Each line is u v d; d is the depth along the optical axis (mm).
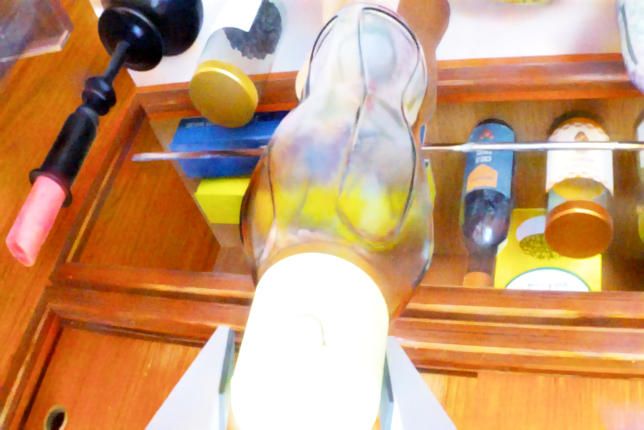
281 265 213
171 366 595
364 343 194
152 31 656
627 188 708
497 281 741
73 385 619
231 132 757
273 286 207
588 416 439
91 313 614
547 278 719
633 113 631
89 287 643
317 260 209
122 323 607
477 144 608
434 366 498
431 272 883
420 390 194
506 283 735
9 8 572
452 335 478
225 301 579
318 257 210
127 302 600
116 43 668
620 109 632
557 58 620
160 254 885
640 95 573
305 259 210
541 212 771
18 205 646
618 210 738
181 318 570
